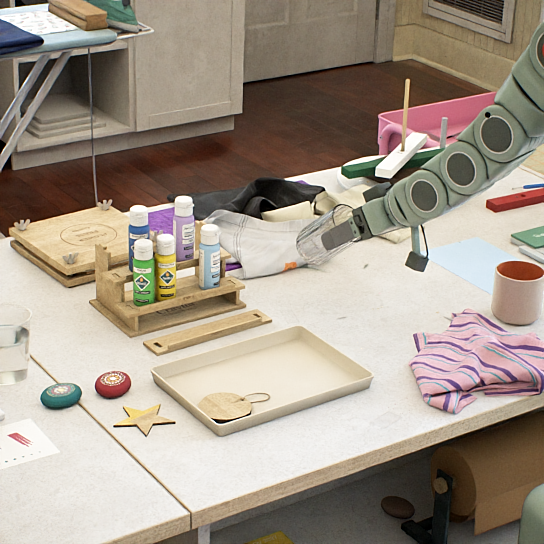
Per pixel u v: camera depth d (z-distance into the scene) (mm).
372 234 2127
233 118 5682
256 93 6140
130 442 1903
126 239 2423
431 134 3444
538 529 1872
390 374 2097
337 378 2073
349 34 6478
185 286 2334
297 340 2178
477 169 1965
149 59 5298
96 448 1887
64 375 2064
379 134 3418
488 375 2047
